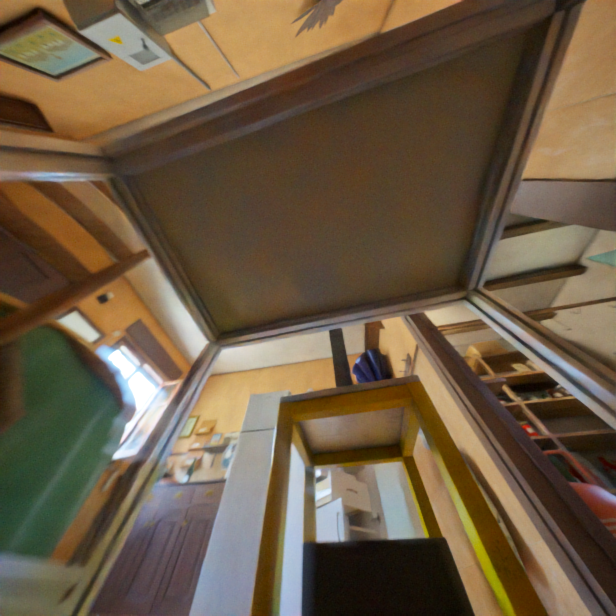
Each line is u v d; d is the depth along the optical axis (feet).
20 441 1.887
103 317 7.480
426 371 4.610
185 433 9.332
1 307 2.046
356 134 1.306
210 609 3.830
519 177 1.309
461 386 3.454
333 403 1.368
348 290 1.961
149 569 4.965
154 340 9.448
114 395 2.917
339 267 1.827
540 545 2.299
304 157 1.376
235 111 1.168
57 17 2.634
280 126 1.288
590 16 1.404
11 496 1.803
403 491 4.892
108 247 1.576
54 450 2.126
